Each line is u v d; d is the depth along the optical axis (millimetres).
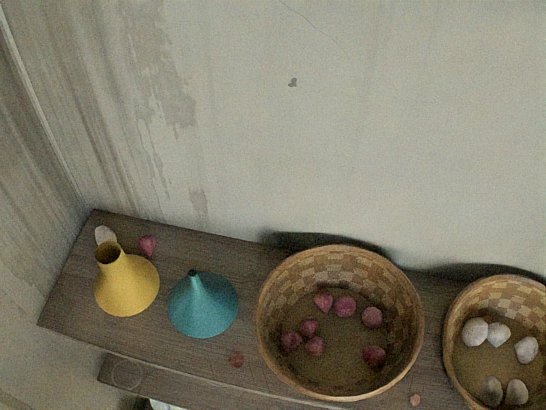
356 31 463
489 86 469
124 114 647
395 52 471
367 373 680
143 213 850
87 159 757
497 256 703
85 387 981
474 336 675
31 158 687
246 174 691
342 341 712
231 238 838
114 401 1156
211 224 823
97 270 797
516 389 609
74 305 754
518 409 620
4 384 674
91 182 811
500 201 604
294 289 755
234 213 779
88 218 867
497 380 628
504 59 438
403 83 499
